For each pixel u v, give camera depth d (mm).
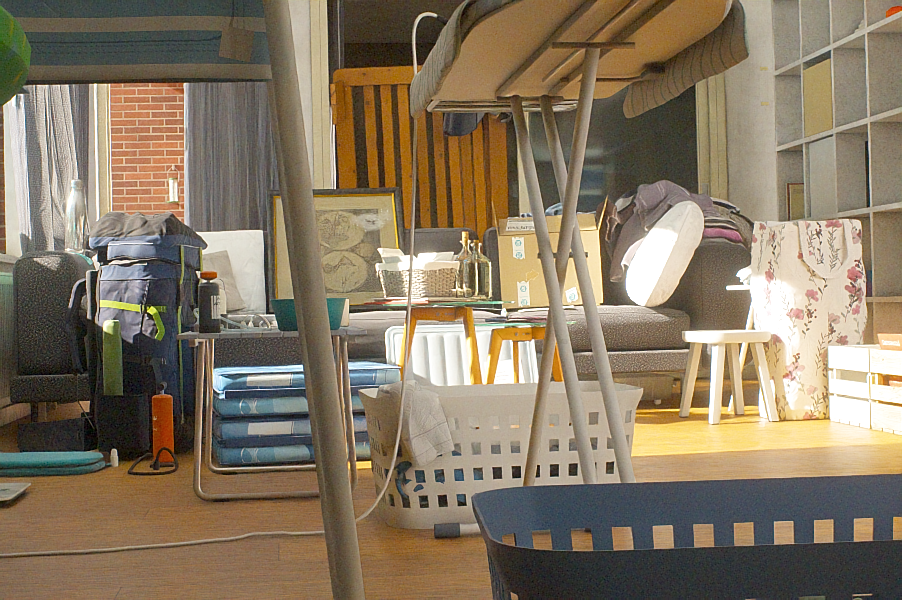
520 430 2904
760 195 7843
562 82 2464
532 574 1093
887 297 5660
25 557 2648
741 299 5851
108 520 3097
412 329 5244
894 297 5595
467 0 1967
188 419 4526
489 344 5174
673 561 1073
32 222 5727
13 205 6956
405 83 7757
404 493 2889
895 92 5804
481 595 2219
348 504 882
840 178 6158
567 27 1973
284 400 4124
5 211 6951
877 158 5792
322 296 882
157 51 888
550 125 2536
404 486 2887
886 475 1473
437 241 6496
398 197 6590
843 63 6164
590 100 2120
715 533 1451
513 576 1114
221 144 7340
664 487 1461
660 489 1461
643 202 6262
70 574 2468
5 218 6951
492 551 1136
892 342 4631
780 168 6892
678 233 5703
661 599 1083
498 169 7815
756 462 3892
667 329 5821
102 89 7540
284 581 2368
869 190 5943
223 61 894
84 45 886
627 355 5793
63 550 2677
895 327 5795
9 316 5292
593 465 2035
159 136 11510
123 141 11476
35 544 2794
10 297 5320
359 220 6514
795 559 1078
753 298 5338
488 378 5150
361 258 6380
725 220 6173
